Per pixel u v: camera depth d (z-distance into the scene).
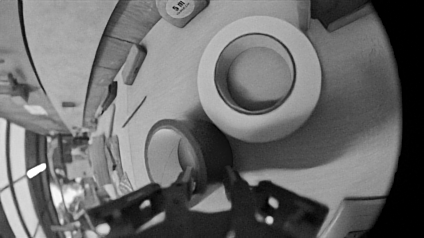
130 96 0.356
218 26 0.151
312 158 0.073
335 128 0.057
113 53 0.409
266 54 0.109
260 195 0.067
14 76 0.201
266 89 0.112
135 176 0.329
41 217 1.058
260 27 0.089
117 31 0.310
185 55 0.197
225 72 0.140
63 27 0.191
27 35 0.121
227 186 0.095
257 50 0.116
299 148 0.085
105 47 0.364
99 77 0.547
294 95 0.074
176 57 0.213
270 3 0.091
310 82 0.063
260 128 0.095
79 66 0.388
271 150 0.106
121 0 0.207
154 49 0.272
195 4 0.155
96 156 0.575
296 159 0.086
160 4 0.145
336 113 0.057
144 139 0.285
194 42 0.184
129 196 0.069
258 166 0.114
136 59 0.294
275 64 0.103
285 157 0.094
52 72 0.343
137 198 0.068
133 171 0.339
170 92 0.221
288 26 0.068
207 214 0.053
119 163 0.425
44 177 2.248
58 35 0.205
